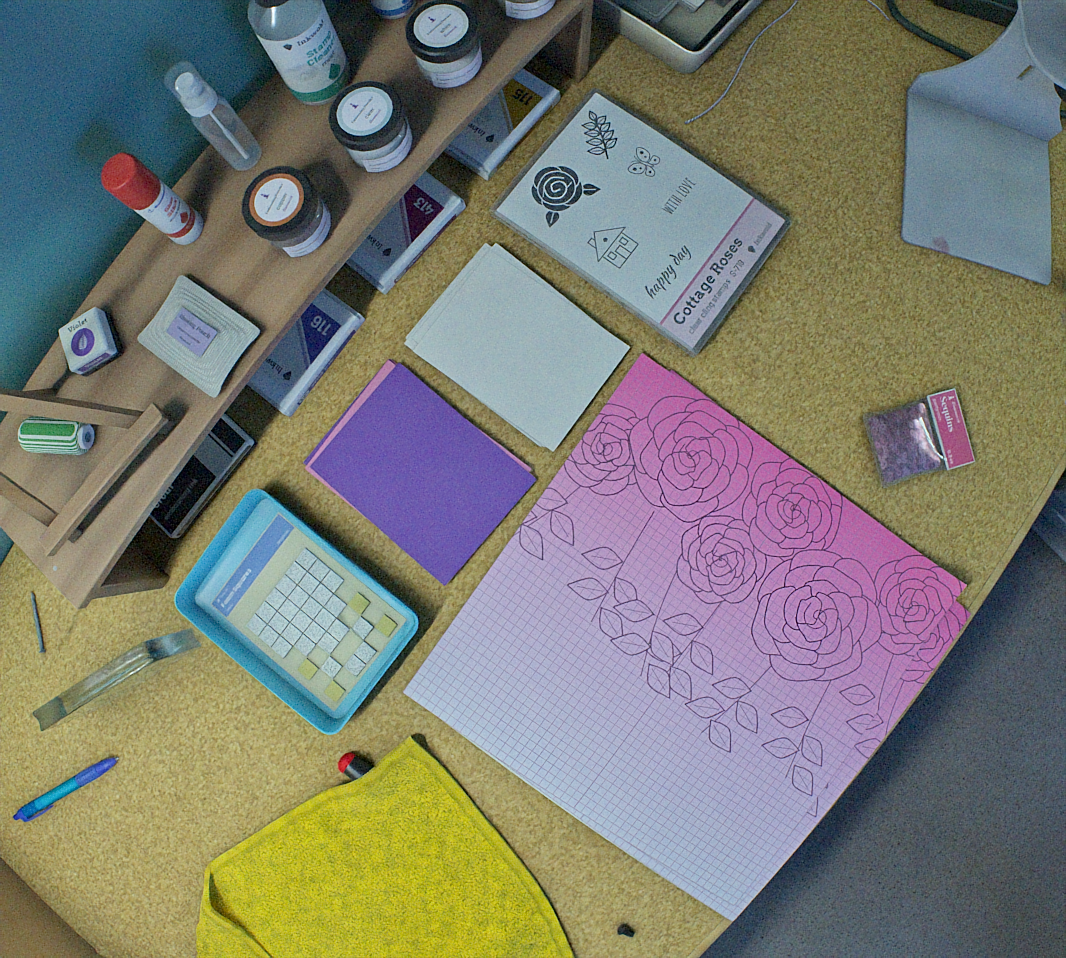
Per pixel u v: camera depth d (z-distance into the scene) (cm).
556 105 59.9
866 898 129.7
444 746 57.1
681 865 56.1
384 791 55.7
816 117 59.9
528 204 57.9
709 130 59.8
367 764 56.2
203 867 56.6
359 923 55.9
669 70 60.1
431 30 42.7
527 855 56.6
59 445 43.9
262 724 57.3
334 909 56.0
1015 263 58.6
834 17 60.5
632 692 56.9
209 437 56.6
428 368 58.7
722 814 56.3
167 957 56.0
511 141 58.0
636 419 58.0
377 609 57.3
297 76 43.0
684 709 56.8
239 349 45.2
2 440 46.0
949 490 58.1
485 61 47.3
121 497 45.7
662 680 56.9
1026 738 131.3
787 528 57.5
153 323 45.3
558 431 57.5
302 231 43.1
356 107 42.4
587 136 58.2
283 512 57.7
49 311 45.7
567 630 57.2
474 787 57.0
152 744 57.2
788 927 129.6
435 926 55.9
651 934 56.2
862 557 57.4
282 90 47.2
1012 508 58.0
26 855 56.5
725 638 57.1
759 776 56.5
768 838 56.2
